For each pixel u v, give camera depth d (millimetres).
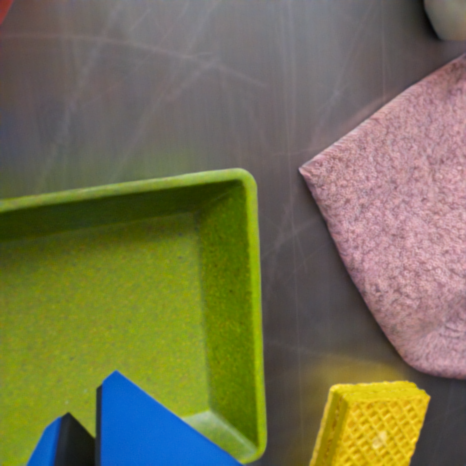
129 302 132
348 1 144
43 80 116
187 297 139
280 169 148
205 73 132
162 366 140
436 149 164
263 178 146
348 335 173
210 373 146
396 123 155
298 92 144
